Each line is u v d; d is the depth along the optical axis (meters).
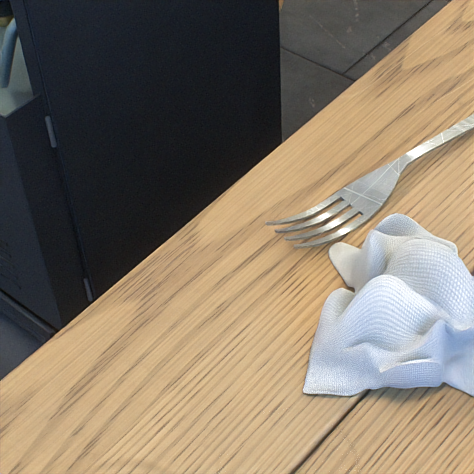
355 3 1.952
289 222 0.516
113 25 1.098
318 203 0.533
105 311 0.491
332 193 0.538
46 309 1.297
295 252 0.511
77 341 0.479
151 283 0.502
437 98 0.586
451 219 0.521
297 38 1.885
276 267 0.504
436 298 0.436
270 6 1.311
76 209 1.194
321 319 0.452
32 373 0.468
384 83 0.597
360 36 1.880
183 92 1.251
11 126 1.062
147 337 0.479
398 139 0.564
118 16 1.098
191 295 0.495
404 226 0.473
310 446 0.435
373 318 0.435
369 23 1.906
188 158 1.325
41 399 0.458
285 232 0.506
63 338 0.481
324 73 1.811
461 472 0.423
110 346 0.476
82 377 0.465
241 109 1.369
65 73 1.075
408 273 0.442
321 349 0.454
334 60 1.835
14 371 0.470
